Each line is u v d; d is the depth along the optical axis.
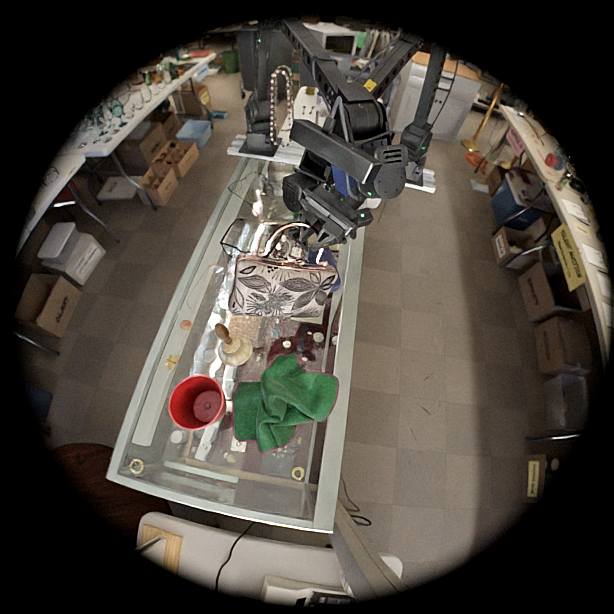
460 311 1.848
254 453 0.914
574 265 1.249
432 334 1.752
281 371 0.600
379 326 1.753
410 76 2.328
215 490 1.272
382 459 1.395
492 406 1.555
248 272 0.426
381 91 0.483
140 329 1.631
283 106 2.983
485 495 1.319
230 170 2.364
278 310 0.501
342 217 0.403
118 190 2.148
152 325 1.649
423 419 1.503
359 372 1.606
